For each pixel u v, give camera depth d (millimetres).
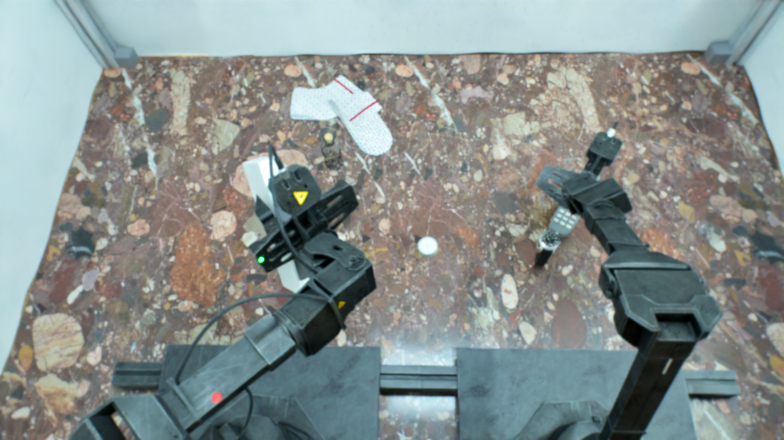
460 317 1069
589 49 1349
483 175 1210
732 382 968
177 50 1381
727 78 1306
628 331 606
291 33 1320
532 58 1353
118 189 1223
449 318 1069
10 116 1071
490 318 1067
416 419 989
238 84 1346
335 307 616
